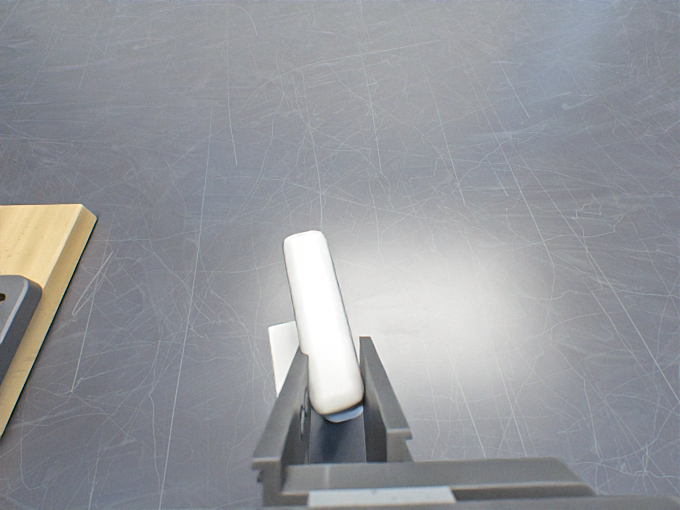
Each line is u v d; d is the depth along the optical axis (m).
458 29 0.308
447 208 0.212
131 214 0.221
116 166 0.242
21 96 0.287
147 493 0.146
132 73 0.297
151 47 0.315
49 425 0.161
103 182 0.235
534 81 0.268
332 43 0.306
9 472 0.152
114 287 0.195
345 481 0.057
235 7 0.344
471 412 0.156
